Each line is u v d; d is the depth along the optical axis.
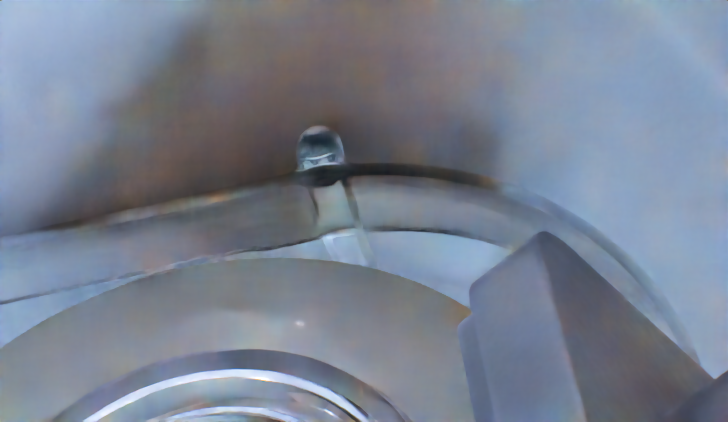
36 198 0.146
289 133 0.145
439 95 0.144
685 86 0.147
